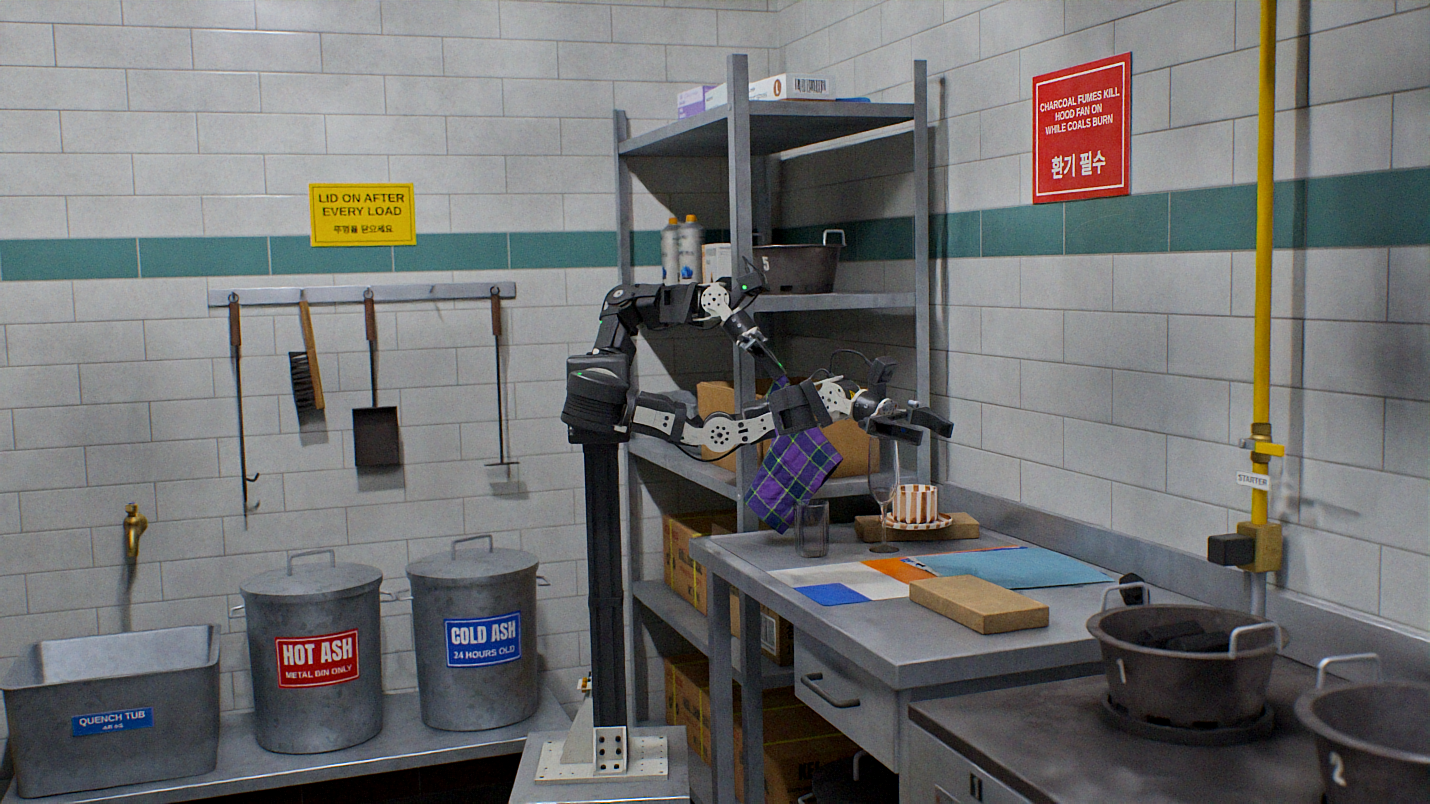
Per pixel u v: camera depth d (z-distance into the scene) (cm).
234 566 333.4
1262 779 144.9
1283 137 191.0
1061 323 246.6
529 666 324.0
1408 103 170.1
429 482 347.9
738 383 271.8
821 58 342.4
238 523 332.8
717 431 222.7
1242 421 202.3
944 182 285.2
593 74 352.9
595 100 353.7
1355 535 182.5
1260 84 187.7
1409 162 170.4
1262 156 188.2
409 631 349.6
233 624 334.5
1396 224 172.9
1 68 306.3
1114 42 226.8
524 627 321.0
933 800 167.5
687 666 357.2
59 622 320.9
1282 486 195.1
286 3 325.7
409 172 339.2
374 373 340.7
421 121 339.0
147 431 323.8
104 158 315.2
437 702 317.3
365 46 332.8
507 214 348.5
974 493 273.1
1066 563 234.3
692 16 360.6
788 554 249.0
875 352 322.1
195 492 328.7
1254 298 198.4
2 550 315.4
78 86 312.0
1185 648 158.6
